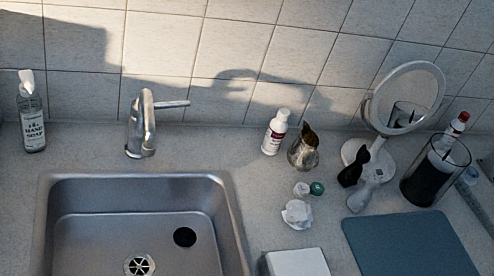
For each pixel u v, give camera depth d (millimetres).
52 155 894
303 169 1034
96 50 858
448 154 996
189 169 959
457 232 1025
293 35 936
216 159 1002
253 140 1076
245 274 813
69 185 881
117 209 973
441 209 1068
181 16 846
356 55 1015
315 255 797
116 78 918
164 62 916
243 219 903
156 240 960
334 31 951
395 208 1032
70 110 951
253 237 878
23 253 732
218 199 977
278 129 993
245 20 884
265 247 868
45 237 765
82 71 886
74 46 840
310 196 993
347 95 1106
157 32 860
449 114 1257
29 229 766
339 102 1118
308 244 898
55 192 865
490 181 1200
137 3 805
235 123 1093
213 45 912
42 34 805
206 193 992
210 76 970
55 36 814
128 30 842
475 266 963
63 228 922
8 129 911
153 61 908
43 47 825
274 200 959
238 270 844
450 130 1209
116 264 896
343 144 1134
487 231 1053
